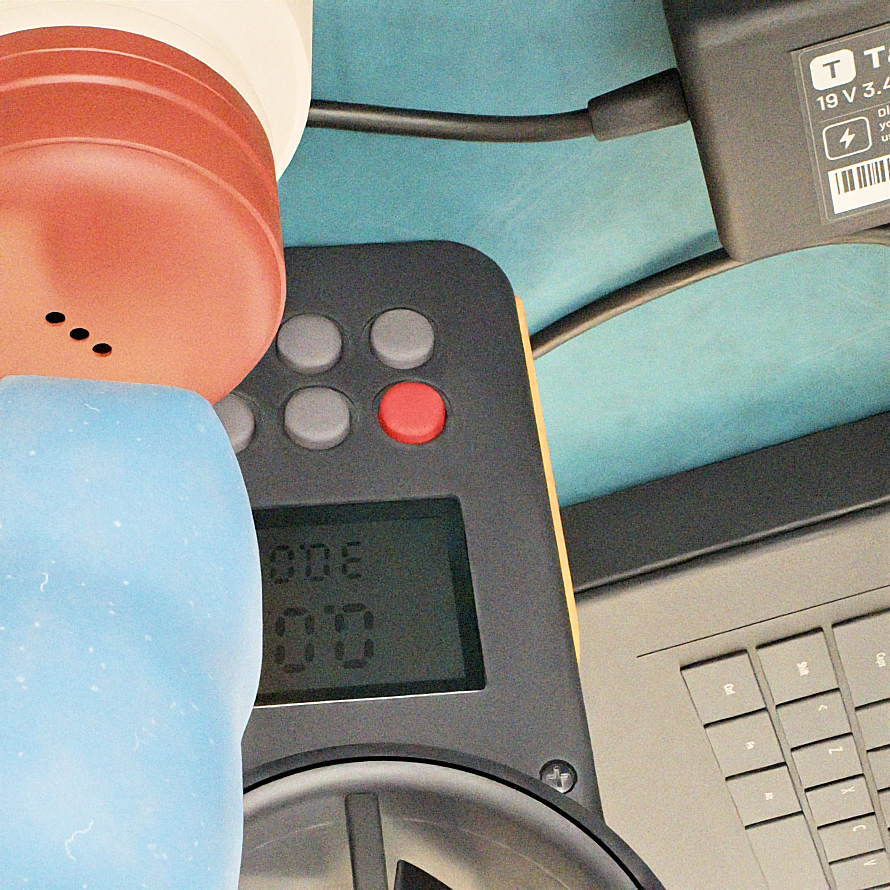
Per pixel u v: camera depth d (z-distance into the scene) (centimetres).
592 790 29.4
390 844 29.5
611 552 39.6
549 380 37.6
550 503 31.8
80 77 17.9
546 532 31.4
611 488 40.5
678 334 37.0
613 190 33.8
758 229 30.8
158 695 15.0
